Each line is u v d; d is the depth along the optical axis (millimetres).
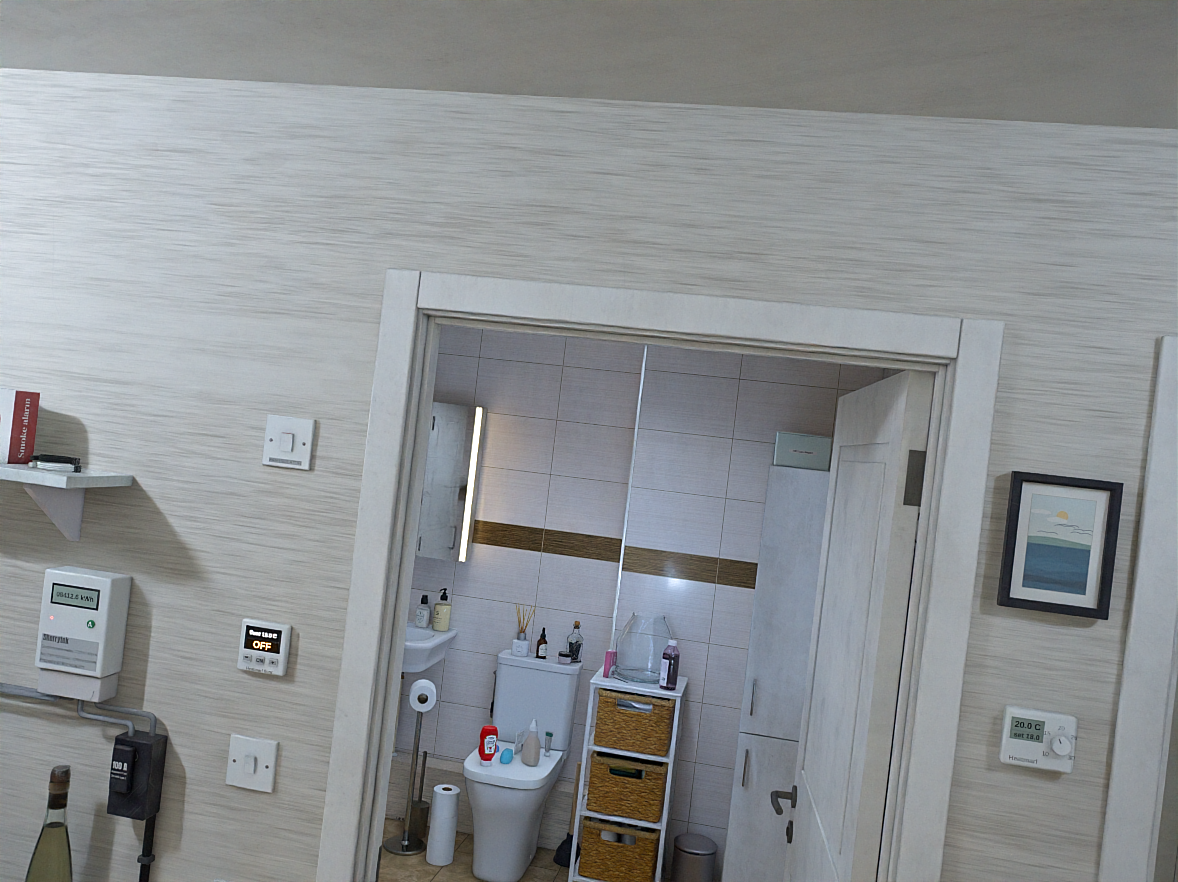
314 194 1712
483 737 4035
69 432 1789
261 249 1728
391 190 1688
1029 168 1506
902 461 1629
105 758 1764
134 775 1701
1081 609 1457
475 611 4649
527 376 4625
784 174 1571
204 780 1729
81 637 1712
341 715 1672
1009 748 1474
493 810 3986
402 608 1708
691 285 1594
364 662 1666
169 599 1747
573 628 4565
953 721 1498
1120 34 1193
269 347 1722
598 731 3955
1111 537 1452
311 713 1696
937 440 1550
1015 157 1510
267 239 1727
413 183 1681
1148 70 1282
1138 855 1449
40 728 1788
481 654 4640
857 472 2046
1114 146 1485
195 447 1744
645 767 3915
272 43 1544
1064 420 1491
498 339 4653
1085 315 1488
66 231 1797
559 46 1426
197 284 1749
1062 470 1490
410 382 1675
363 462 1688
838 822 1804
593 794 3954
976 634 1508
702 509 4199
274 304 1722
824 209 1559
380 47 1509
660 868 3885
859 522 1951
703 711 4183
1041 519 1480
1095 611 1454
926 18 1209
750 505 4164
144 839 1728
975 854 1502
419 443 1701
